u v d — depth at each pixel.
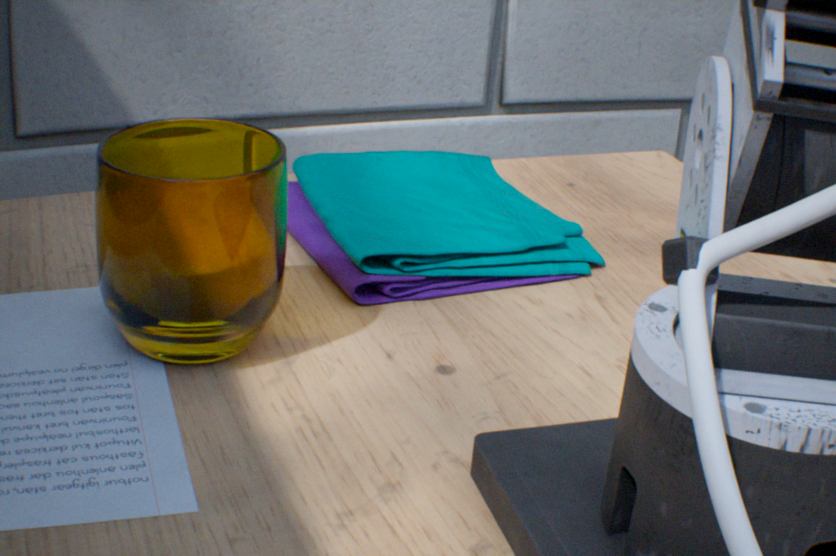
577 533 0.353
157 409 0.427
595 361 0.485
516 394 0.456
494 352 0.486
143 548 0.353
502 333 0.502
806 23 0.298
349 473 0.400
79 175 0.850
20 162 0.827
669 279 0.294
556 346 0.495
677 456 0.312
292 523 0.372
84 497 0.373
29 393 0.429
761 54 0.269
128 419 0.419
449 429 0.430
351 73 0.898
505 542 0.371
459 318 0.512
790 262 0.599
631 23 0.970
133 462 0.394
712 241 0.290
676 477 0.314
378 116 0.929
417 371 0.468
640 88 1.004
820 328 0.295
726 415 0.296
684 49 1.003
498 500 0.376
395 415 0.436
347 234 0.540
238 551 0.356
